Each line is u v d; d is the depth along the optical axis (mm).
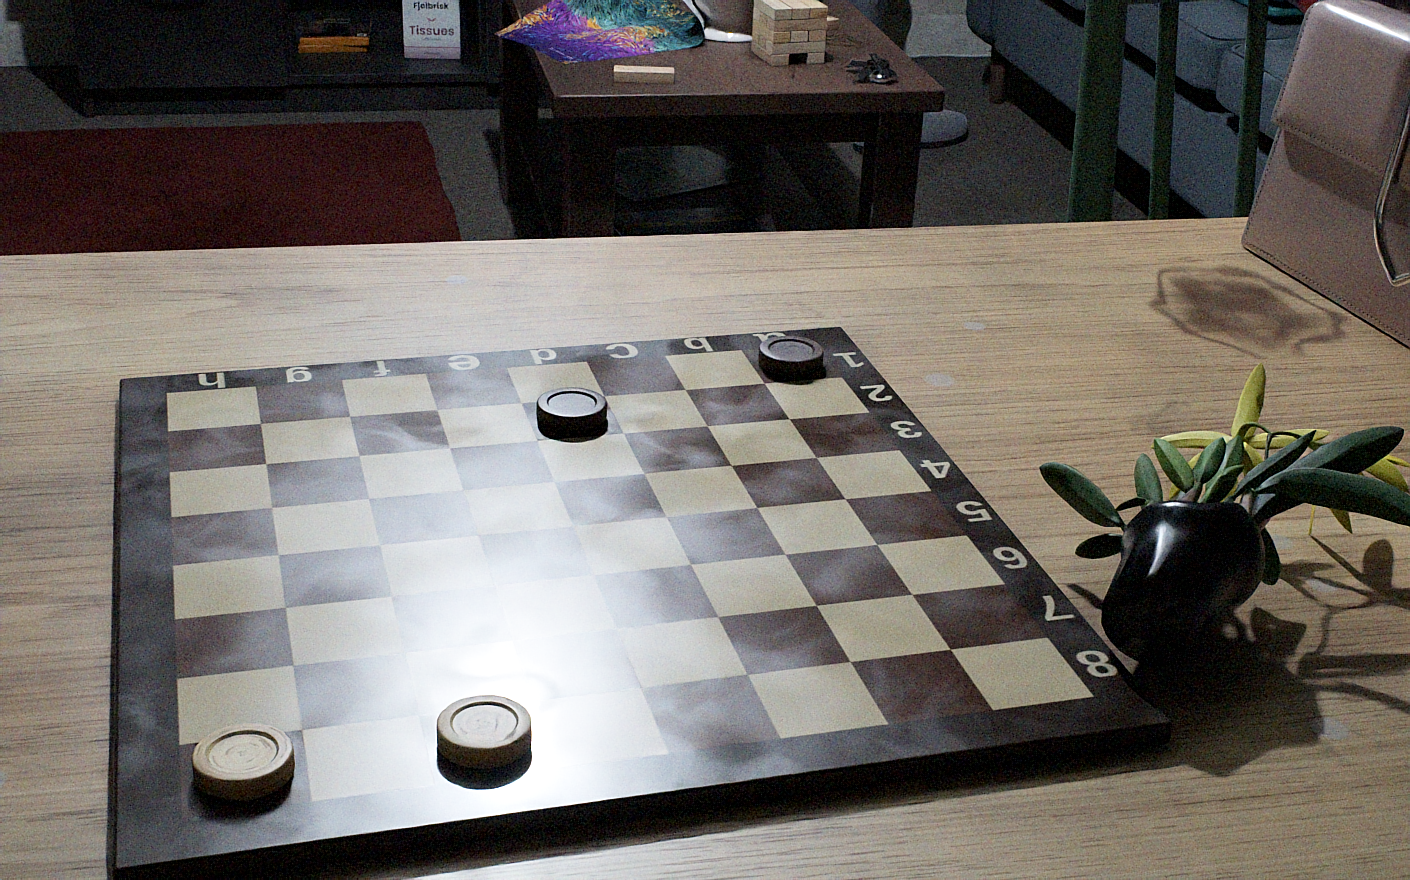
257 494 639
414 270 851
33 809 495
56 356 750
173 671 541
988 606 594
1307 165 878
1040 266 892
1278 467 613
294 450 669
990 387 765
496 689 540
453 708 519
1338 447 623
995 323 826
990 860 494
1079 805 517
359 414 698
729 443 690
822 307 834
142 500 631
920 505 653
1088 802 518
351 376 727
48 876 471
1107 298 859
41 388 723
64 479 658
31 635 569
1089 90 1226
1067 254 909
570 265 865
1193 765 536
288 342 773
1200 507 580
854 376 749
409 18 3624
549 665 553
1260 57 1259
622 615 580
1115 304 853
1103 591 622
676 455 679
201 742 500
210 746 499
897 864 491
